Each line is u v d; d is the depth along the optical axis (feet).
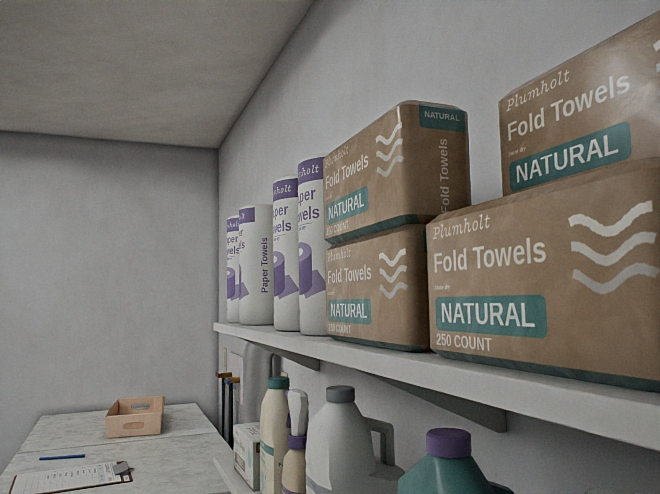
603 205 1.043
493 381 1.222
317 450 2.591
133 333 9.008
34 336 8.478
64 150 8.880
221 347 9.203
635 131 1.317
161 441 6.637
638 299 0.969
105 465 5.625
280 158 5.986
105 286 8.918
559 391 1.039
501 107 1.781
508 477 2.429
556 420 1.045
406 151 1.796
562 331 1.133
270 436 3.382
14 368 8.340
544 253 1.185
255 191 7.069
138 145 9.313
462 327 1.461
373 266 1.978
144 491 4.876
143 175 9.298
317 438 2.606
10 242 8.475
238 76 6.671
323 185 2.485
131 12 5.163
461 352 1.463
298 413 3.046
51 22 5.318
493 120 2.567
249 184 7.405
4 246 8.441
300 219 2.794
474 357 1.425
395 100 3.490
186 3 5.026
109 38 5.659
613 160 1.374
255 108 7.145
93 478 5.210
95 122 8.255
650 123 1.280
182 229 9.454
